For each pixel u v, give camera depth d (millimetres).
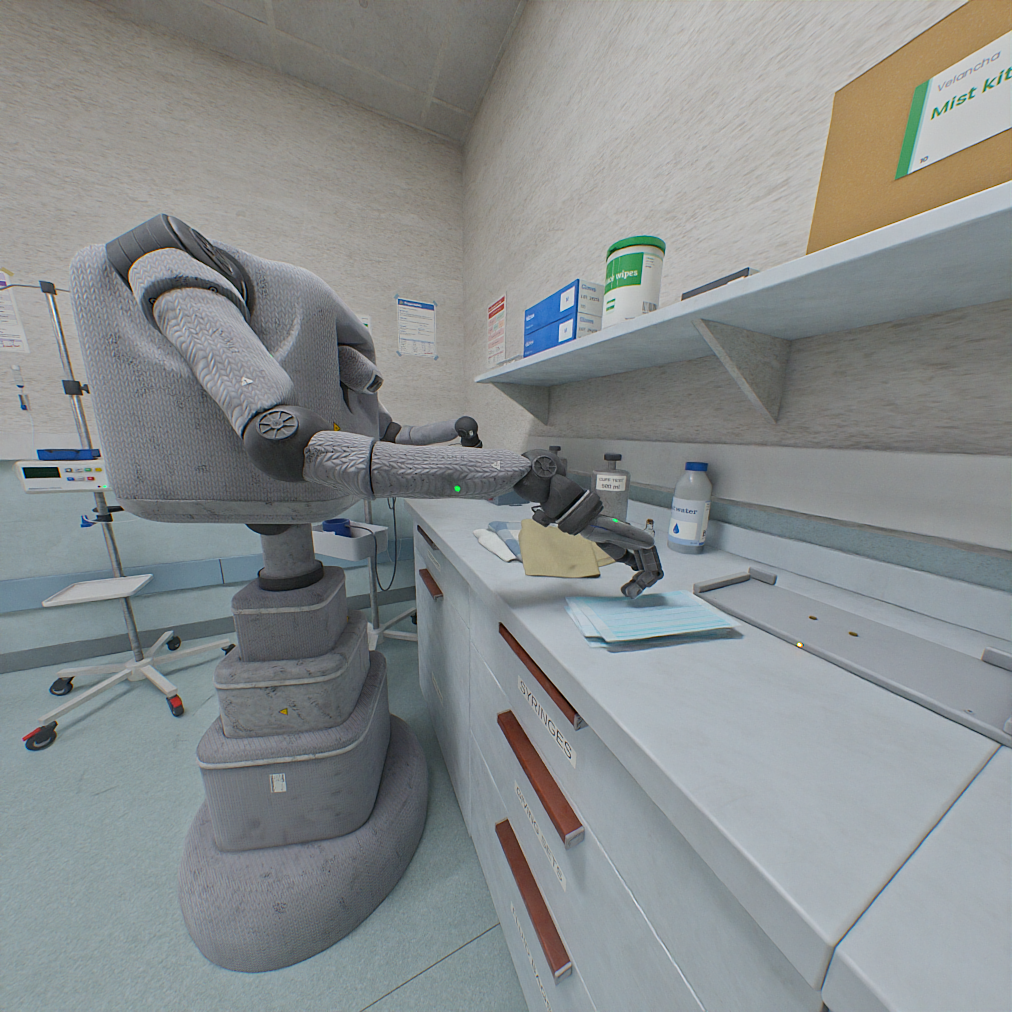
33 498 1485
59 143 1321
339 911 752
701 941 271
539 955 552
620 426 1003
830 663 378
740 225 676
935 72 294
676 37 762
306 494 599
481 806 773
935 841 212
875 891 188
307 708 769
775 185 620
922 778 251
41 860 900
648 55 827
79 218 1379
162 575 1711
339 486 398
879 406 523
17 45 1237
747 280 421
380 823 848
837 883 191
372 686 922
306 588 788
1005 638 429
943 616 472
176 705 1326
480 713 727
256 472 575
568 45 1073
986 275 359
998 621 432
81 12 1280
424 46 1408
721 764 258
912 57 305
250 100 1513
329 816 796
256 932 700
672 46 772
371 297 1860
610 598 481
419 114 1713
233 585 1867
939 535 447
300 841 799
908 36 471
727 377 721
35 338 1396
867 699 327
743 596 506
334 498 634
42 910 809
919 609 492
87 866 890
